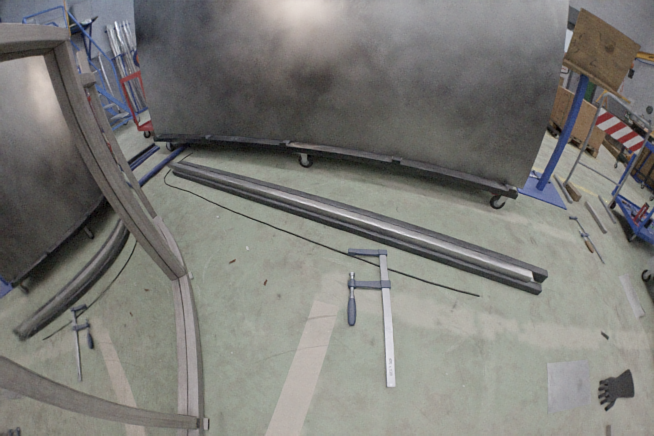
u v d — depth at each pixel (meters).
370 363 0.707
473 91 0.899
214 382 0.658
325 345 0.758
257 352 0.742
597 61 0.487
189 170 1.457
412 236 0.983
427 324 0.786
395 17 0.815
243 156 1.683
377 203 1.257
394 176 1.431
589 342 0.560
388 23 0.846
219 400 0.616
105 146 0.474
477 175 1.147
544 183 1.267
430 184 1.371
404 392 0.627
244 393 0.640
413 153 1.224
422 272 0.946
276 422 0.577
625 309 0.572
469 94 0.917
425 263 0.976
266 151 1.713
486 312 0.787
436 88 0.967
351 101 1.166
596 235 0.993
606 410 0.294
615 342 0.487
